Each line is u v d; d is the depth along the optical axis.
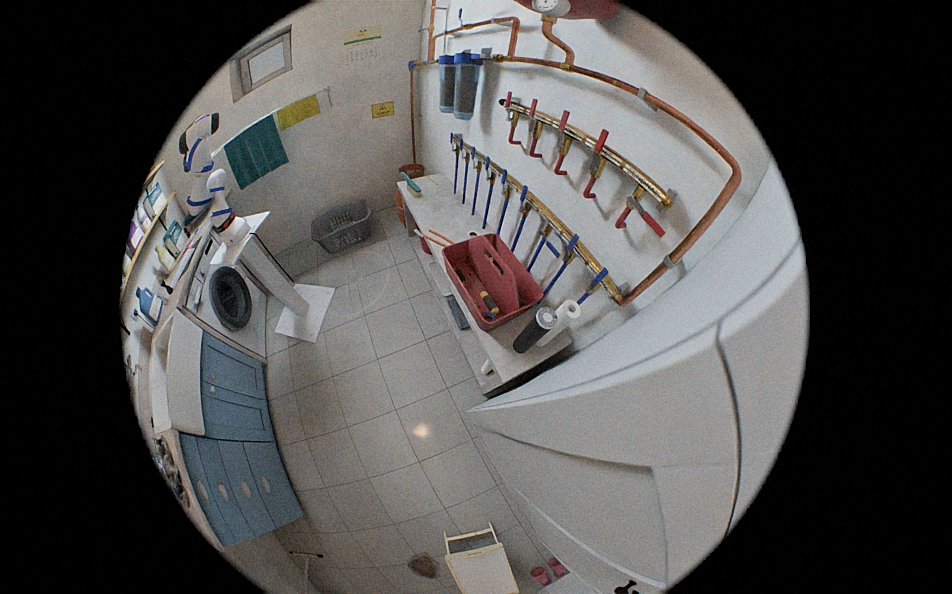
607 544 0.124
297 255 1.568
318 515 0.683
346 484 0.845
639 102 0.186
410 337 1.320
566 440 0.173
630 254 0.431
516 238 0.807
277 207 1.224
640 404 0.084
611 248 0.482
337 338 1.265
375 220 1.812
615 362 0.143
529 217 0.753
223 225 0.472
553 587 0.438
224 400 0.542
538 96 0.407
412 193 1.126
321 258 1.564
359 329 1.311
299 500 0.701
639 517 0.082
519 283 0.833
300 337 1.220
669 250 0.320
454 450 1.029
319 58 0.401
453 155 1.067
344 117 0.954
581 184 0.478
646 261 0.392
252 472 0.478
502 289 0.727
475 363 1.208
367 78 0.752
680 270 0.308
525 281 0.796
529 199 0.628
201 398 0.373
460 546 0.721
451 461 0.997
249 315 0.986
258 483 0.467
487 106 0.616
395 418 1.084
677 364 0.060
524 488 0.486
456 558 0.550
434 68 0.713
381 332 1.317
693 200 0.213
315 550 0.501
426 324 1.371
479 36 0.344
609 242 0.481
